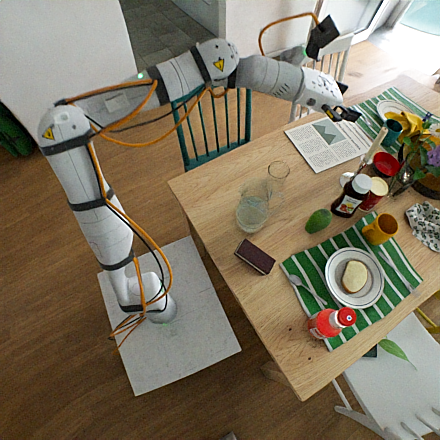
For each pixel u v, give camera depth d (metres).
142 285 0.632
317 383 0.718
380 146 1.097
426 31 2.757
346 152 1.077
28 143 2.019
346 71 2.521
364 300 0.803
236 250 0.842
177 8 3.159
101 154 2.059
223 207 0.976
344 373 0.983
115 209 0.495
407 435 0.904
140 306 0.643
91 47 1.629
